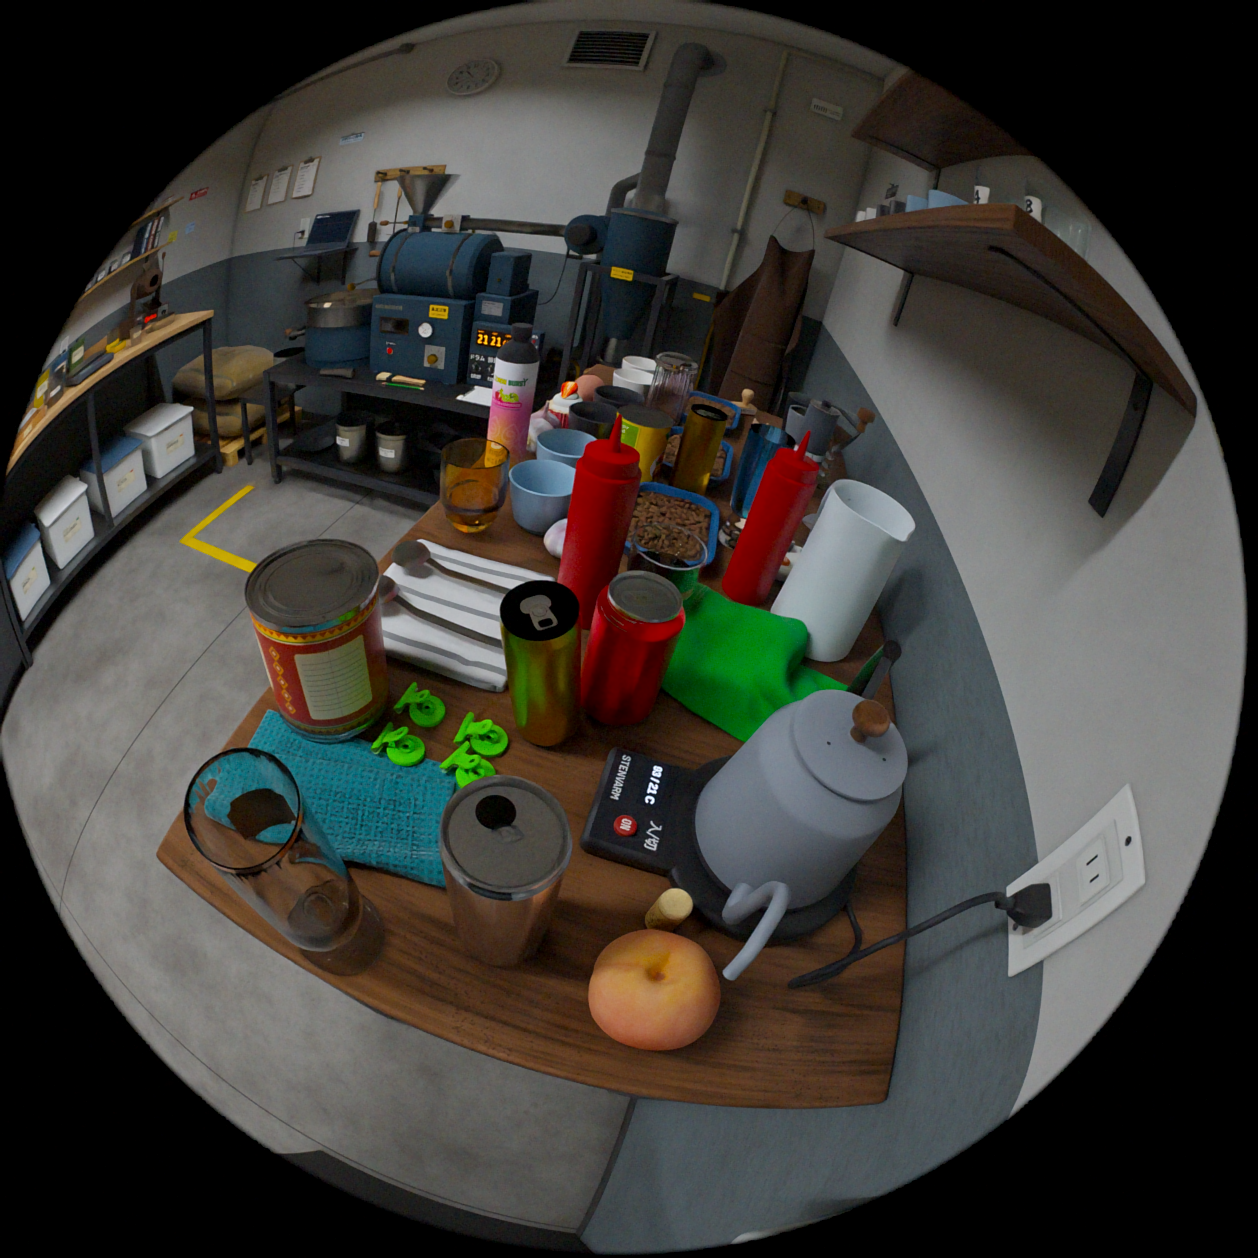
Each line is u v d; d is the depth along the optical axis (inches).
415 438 80.88
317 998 33.64
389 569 21.20
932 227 9.91
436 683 18.16
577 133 58.77
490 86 52.53
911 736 19.70
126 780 40.57
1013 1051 6.39
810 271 66.72
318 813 13.51
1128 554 9.17
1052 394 13.46
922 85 9.02
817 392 62.52
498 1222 18.34
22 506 43.74
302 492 84.25
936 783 16.60
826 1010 12.03
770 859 12.23
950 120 12.22
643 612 15.55
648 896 14.21
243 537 73.09
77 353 41.87
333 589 13.87
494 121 58.13
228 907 10.69
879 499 21.20
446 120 58.01
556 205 68.22
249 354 82.53
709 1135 18.04
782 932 13.15
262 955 34.59
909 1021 11.45
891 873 15.72
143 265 46.63
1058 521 12.90
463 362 71.47
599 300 72.72
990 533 17.37
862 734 11.56
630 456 17.47
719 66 44.79
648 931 11.33
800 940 13.71
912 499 26.13
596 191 65.60
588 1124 30.69
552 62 48.18
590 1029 11.08
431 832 14.05
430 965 11.50
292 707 14.33
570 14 35.07
